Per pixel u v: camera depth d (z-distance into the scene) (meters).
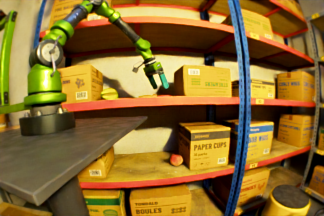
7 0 0.546
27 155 0.141
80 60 0.989
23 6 0.750
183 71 0.725
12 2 0.620
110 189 0.867
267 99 0.772
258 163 0.845
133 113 1.123
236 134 0.946
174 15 1.020
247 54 0.701
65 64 0.941
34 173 0.099
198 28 0.724
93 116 1.083
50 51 0.277
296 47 1.194
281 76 1.076
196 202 1.108
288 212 0.491
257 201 0.972
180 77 0.779
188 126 0.917
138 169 0.876
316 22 0.655
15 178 0.084
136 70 0.623
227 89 0.775
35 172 0.101
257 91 0.796
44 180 0.091
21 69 0.900
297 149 0.924
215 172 0.799
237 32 0.670
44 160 0.131
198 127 0.870
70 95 0.664
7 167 0.100
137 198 0.838
